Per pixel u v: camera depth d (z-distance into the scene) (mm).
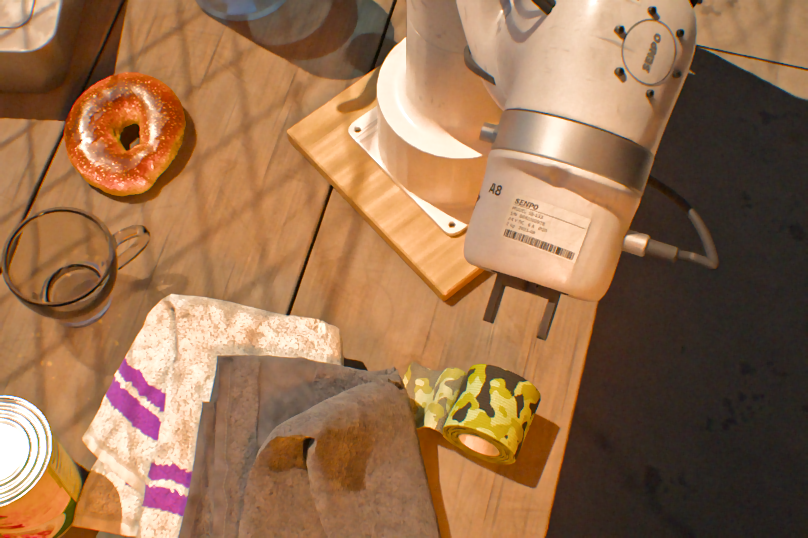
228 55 1107
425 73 915
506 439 900
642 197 1903
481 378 919
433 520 896
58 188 1050
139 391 929
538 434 954
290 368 899
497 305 646
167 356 937
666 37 616
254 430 880
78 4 1108
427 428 956
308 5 1130
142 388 929
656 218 1887
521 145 619
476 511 928
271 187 1049
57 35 1048
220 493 863
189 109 1083
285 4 1130
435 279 995
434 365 979
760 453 1727
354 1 1131
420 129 967
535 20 639
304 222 1034
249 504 850
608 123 609
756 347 1795
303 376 899
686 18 625
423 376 974
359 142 1045
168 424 895
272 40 1113
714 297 1830
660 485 1709
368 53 1107
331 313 998
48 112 1083
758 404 1758
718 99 1978
